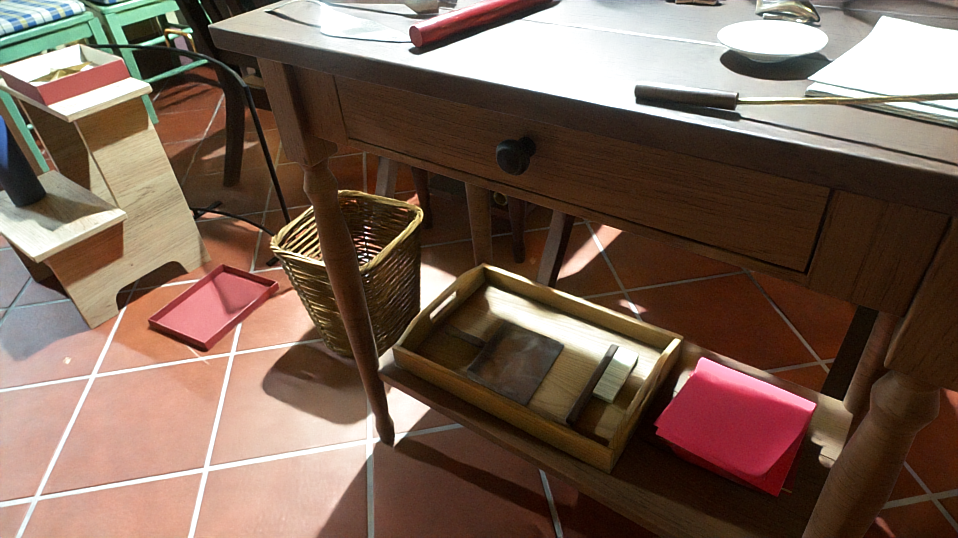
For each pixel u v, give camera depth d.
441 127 0.616
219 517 1.071
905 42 0.476
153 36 2.838
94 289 1.467
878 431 0.500
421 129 0.635
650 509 0.812
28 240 1.367
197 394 1.302
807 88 0.427
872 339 0.830
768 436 0.828
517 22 0.615
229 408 1.265
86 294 1.456
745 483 0.809
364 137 0.699
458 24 0.581
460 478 1.097
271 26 0.668
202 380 1.334
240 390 1.302
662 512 0.808
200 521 1.067
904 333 0.434
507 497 1.061
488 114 0.570
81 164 1.655
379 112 0.660
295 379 1.316
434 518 1.040
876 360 0.835
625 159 0.508
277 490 1.105
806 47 0.477
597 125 0.457
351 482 1.107
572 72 0.498
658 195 0.507
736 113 0.417
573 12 0.628
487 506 1.050
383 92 0.639
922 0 0.577
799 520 0.786
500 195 1.561
